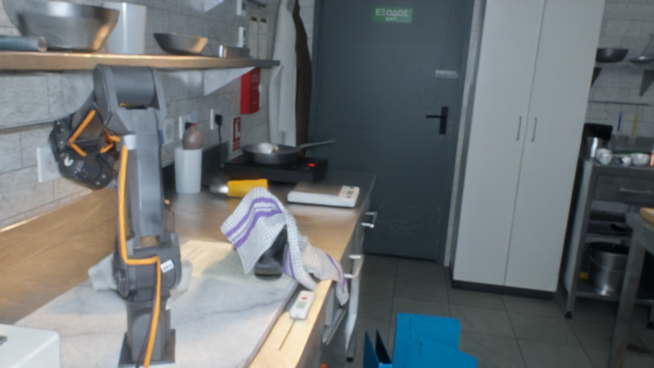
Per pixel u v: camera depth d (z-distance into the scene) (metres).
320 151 3.933
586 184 3.064
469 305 3.294
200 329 0.935
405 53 3.695
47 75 1.293
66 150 1.050
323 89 3.835
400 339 2.447
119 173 0.787
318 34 3.714
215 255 1.275
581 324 3.147
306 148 3.694
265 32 3.000
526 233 3.323
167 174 1.908
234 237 1.151
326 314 1.418
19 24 1.065
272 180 2.126
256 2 2.732
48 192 1.335
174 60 1.339
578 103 3.120
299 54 3.485
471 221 3.361
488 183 3.295
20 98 1.214
